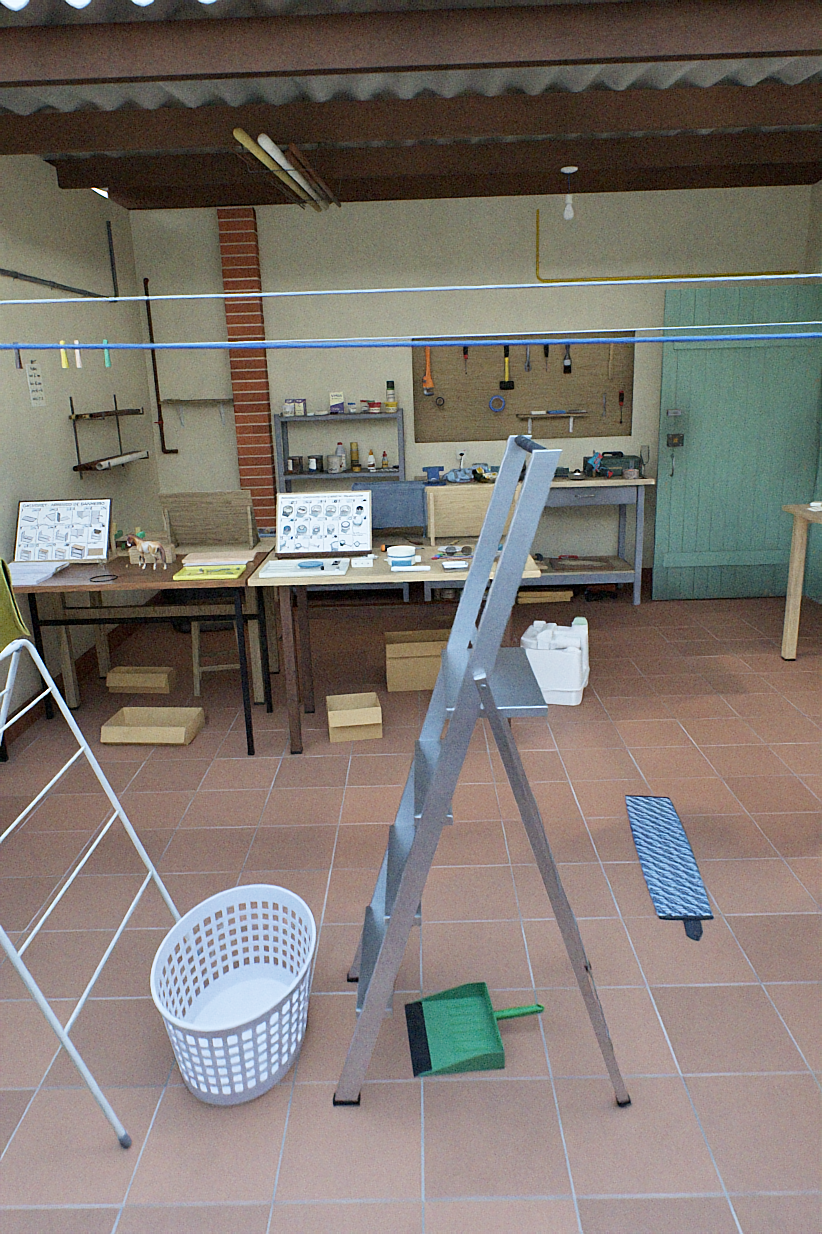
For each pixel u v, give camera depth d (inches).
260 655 168.58
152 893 108.61
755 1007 85.75
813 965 91.48
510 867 111.69
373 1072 79.33
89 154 183.15
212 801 132.10
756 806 124.99
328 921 101.76
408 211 230.33
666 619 220.37
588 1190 67.17
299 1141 72.36
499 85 133.30
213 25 97.51
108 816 128.58
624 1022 84.39
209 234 232.27
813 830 118.02
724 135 181.42
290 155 132.39
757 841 115.76
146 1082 79.08
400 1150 71.20
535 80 131.08
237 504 161.87
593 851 114.72
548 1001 87.57
